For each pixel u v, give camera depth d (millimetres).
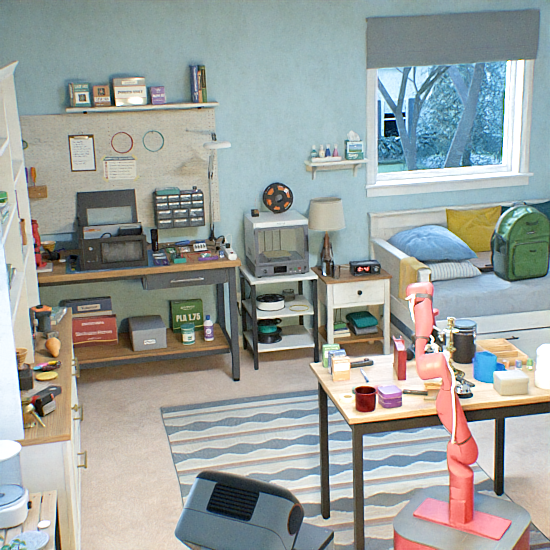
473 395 3664
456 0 6271
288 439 5027
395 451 4849
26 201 4656
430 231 6093
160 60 5940
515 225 5794
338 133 6316
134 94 5796
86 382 5974
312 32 6109
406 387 3762
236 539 1477
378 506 4308
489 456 4783
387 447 4897
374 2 6151
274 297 6189
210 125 6086
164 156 6070
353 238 6530
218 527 1500
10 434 3280
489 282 5900
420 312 3423
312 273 6062
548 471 4617
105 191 6036
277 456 4833
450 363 3874
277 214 6141
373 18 6128
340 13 6119
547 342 5878
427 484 4500
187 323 6208
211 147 5561
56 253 5787
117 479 4667
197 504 1537
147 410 5493
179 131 6052
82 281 5522
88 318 5972
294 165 6303
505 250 5870
